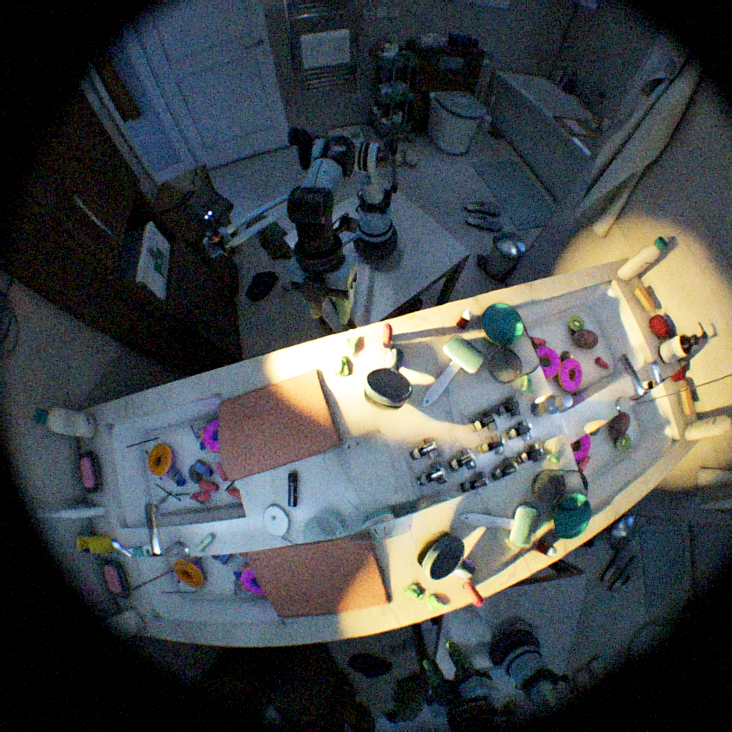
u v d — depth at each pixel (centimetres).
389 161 215.1
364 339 70.8
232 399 63.1
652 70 44.1
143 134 156.3
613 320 86.6
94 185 48.0
